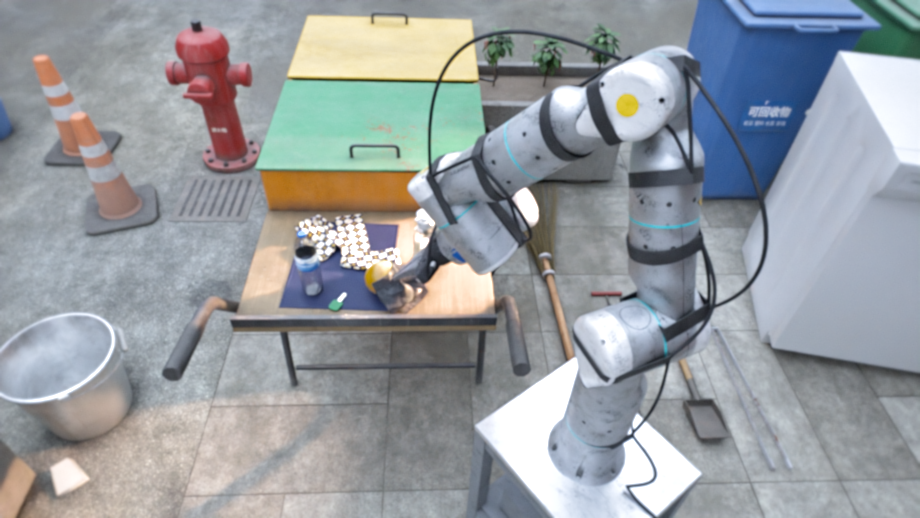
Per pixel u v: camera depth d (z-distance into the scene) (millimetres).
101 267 2333
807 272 1935
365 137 1612
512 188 945
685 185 848
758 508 1764
